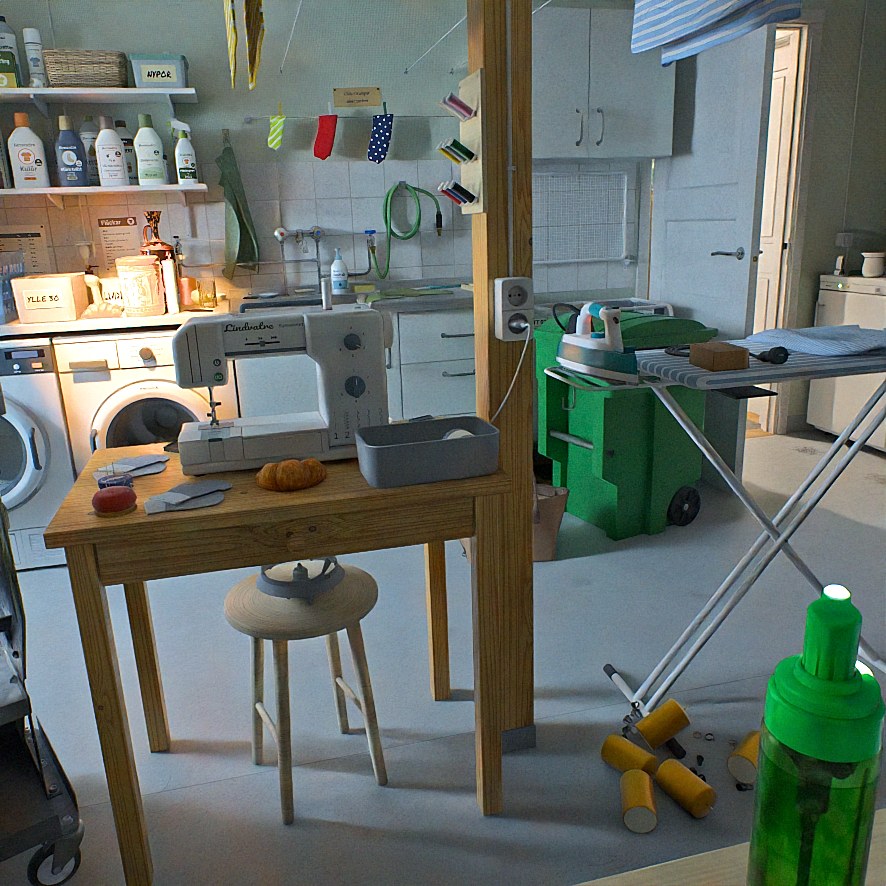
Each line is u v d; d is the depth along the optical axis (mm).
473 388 3117
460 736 1861
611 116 3217
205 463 1452
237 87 3164
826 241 4018
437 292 3231
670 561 2752
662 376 1627
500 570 1670
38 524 2825
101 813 1658
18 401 2708
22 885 1481
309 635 1488
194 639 2349
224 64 3131
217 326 1422
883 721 334
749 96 2961
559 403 3102
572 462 3156
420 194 3452
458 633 2326
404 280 3518
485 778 1585
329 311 1466
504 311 1477
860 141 3916
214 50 3109
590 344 1640
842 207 3989
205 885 1466
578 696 1999
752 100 2947
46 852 1441
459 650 2234
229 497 1350
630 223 3729
